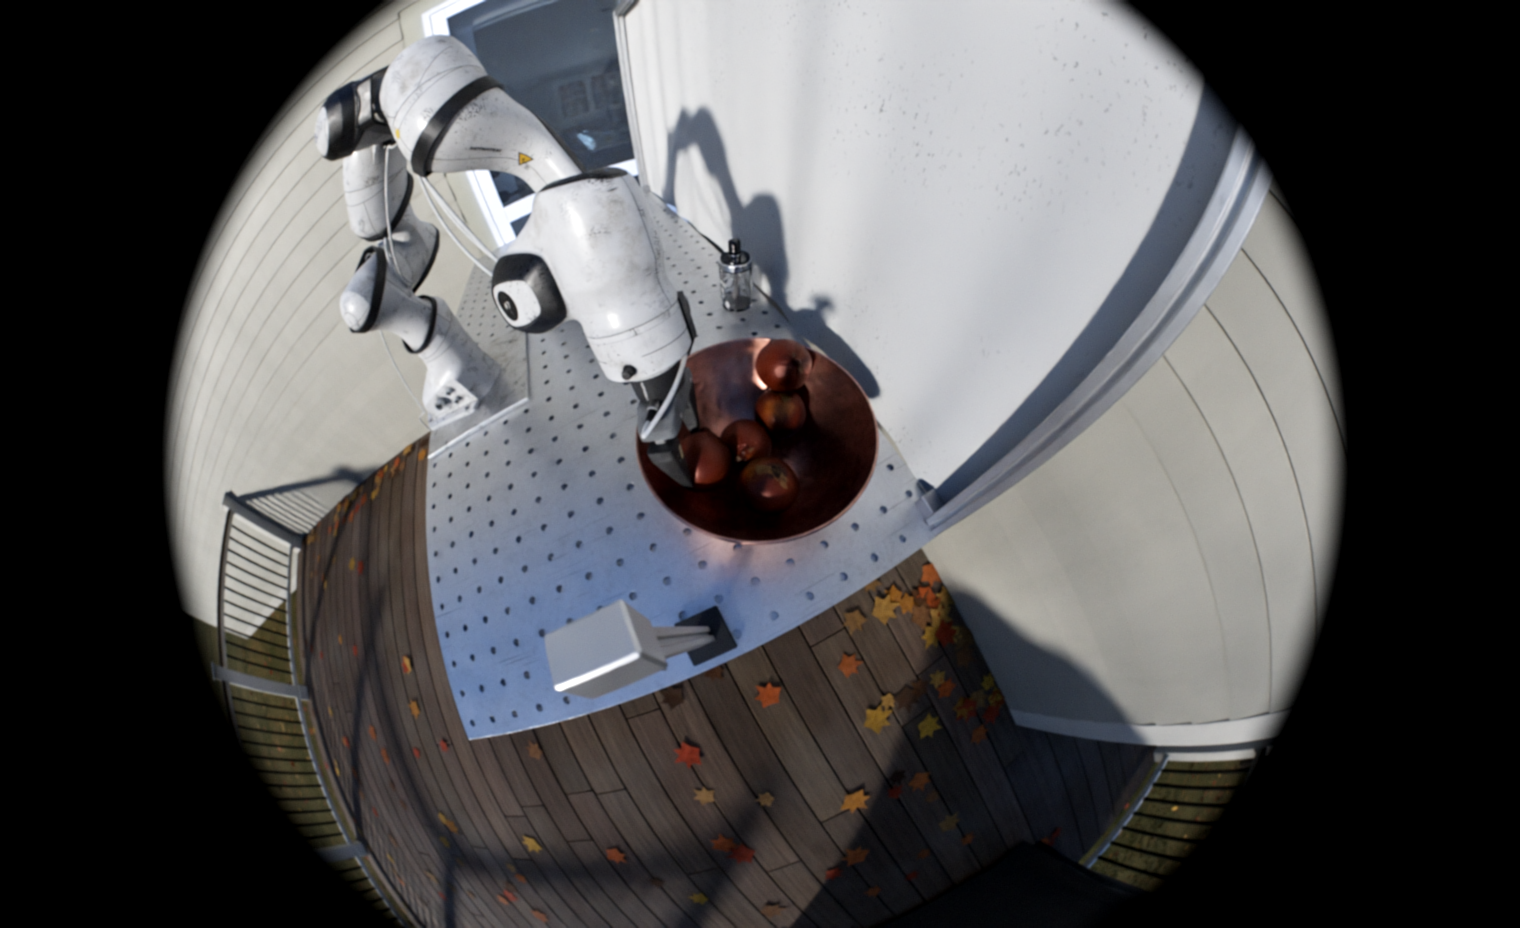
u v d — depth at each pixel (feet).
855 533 1.473
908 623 3.563
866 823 2.305
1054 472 1.846
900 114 0.662
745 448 1.376
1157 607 1.025
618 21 1.290
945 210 0.782
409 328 1.156
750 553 1.436
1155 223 0.229
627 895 1.566
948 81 0.432
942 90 0.473
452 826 1.495
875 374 1.587
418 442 4.841
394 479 4.426
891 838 2.133
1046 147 0.370
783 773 2.742
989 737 2.701
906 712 3.031
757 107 1.163
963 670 3.208
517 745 2.636
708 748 2.898
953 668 3.256
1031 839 1.532
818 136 0.996
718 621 1.263
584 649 0.346
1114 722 1.222
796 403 1.481
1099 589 1.573
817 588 1.361
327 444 3.152
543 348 2.085
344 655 2.481
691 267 2.493
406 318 1.091
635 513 1.519
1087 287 0.497
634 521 1.500
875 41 0.469
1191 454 0.760
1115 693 1.291
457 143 0.402
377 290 0.805
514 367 1.958
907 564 3.912
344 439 3.459
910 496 1.584
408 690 2.627
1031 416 0.848
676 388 0.961
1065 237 0.485
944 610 3.588
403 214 0.720
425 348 1.321
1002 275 0.744
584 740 2.826
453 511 1.492
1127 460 1.231
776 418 1.462
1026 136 0.394
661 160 2.774
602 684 0.348
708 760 2.822
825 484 1.463
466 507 1.508
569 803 2.324
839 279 1.508
